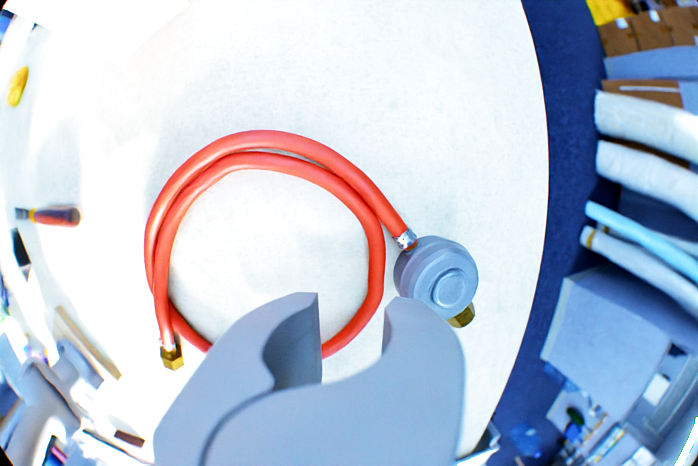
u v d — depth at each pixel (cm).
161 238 18.0
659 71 53.6
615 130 100.9
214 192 19.7
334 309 23.5
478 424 33.1
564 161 117.8
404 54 19.4
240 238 20.9
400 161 21.5
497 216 24.0
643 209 108.7
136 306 20.5
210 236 20.4
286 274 22.1
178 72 16.7
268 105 18.9
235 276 21.5
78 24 6.0
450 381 5.4
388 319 9.2
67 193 16.4
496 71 20.7
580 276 133.7
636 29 57.1
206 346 21.3
